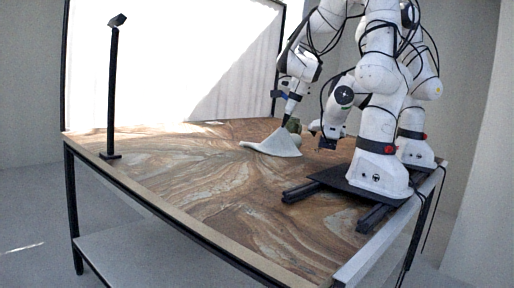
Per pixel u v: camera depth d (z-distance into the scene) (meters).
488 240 1.629
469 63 2.615
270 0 2.129
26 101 2.663
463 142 2.744
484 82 2.546
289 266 0.551
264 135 1.704
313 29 1.104
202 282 1.253
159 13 1.529
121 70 1.460
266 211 0.773
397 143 1.346
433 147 2.951
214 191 0.860
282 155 1.324
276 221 0.725
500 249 1.580
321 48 3.190
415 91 1.246
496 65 1.514
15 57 2.480
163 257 1.387
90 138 1.237
